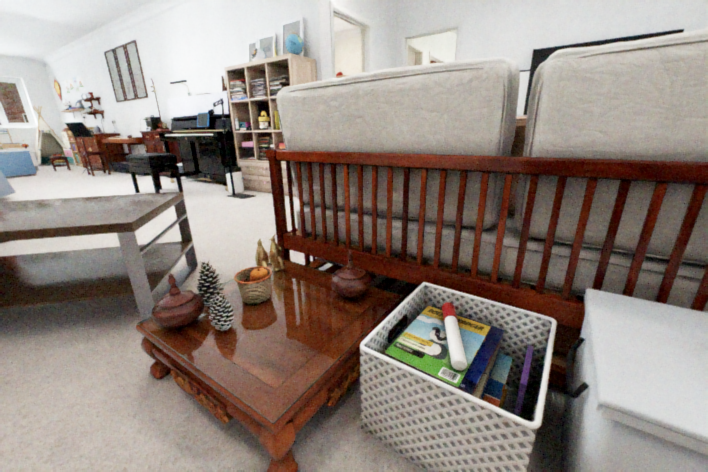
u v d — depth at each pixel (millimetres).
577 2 3371
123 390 939
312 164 1225
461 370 700
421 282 1044
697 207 629
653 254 744
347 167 1094
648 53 608
